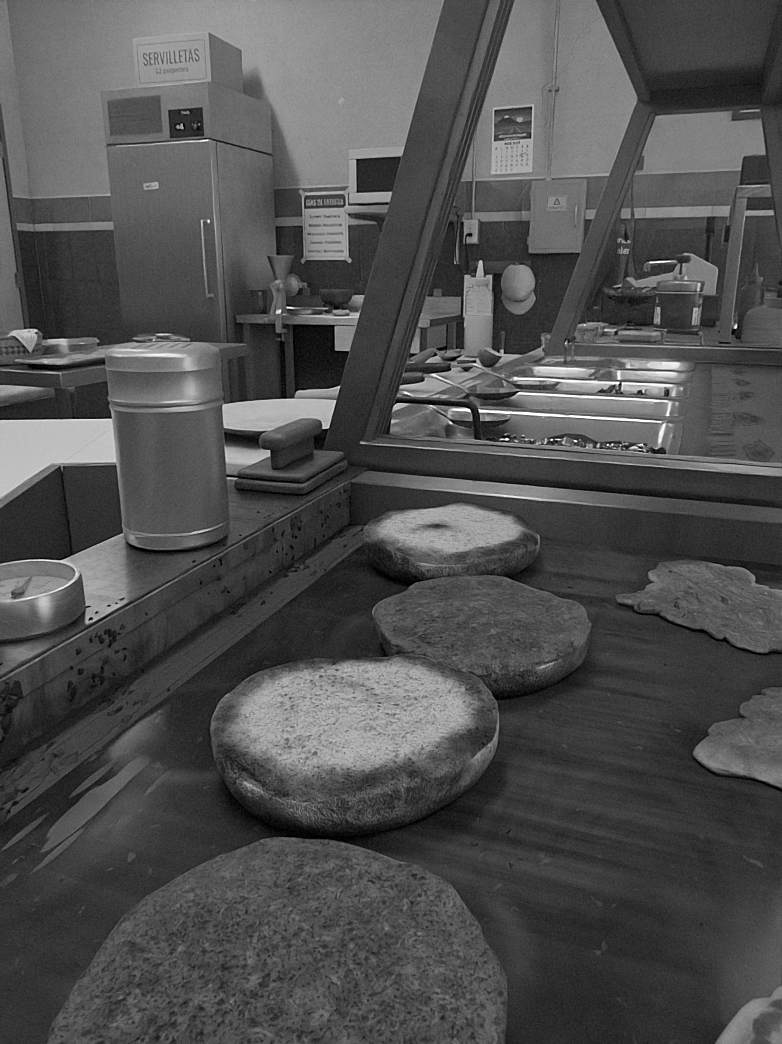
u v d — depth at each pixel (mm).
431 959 218
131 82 4752
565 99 3956
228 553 518
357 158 3953
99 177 5001
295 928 228
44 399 2721
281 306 4177
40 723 380
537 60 3954
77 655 396
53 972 245
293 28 4332
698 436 915
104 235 5093
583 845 299
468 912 234
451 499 665
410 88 4201
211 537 515
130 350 475
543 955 251
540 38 3923
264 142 4430
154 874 285
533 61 3961
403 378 1249
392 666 381
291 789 295
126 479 499
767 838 303
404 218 666
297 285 4232
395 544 550
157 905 241
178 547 504
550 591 537
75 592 402
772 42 1175
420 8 4079
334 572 571
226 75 4221
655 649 455
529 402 1234
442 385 1326
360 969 215
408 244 670
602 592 536
